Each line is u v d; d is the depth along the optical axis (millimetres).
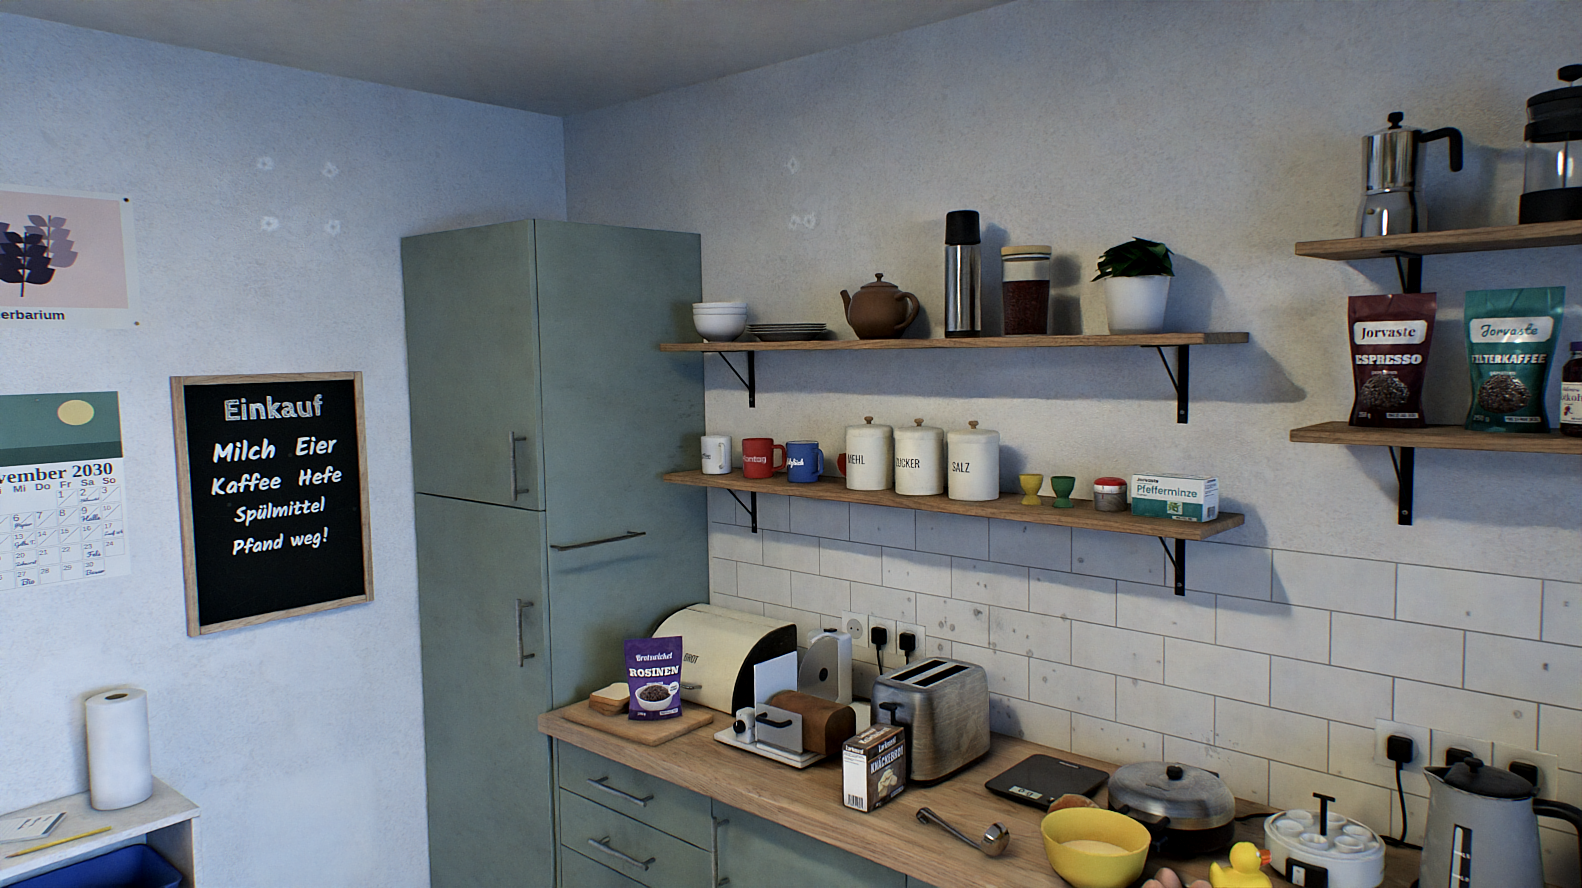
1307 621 1962
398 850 3024
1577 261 1671
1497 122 1723
